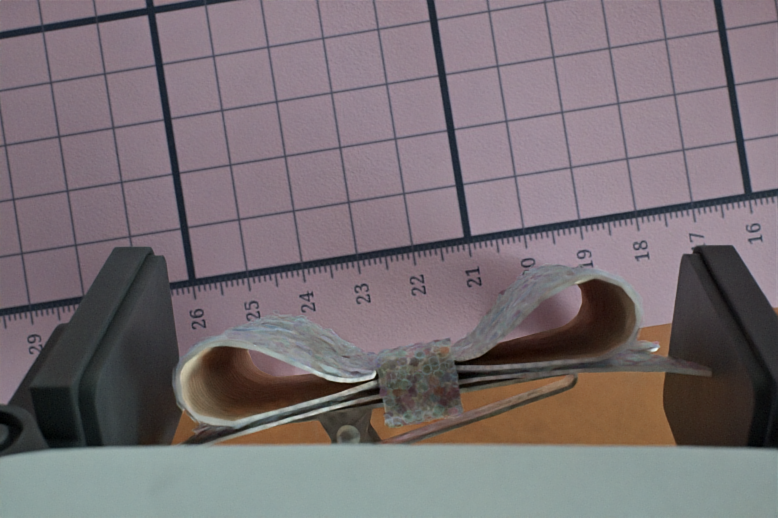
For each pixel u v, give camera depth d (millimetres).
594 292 155
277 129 176
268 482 83
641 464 84
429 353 145
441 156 175
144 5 177
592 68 174
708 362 136
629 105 174
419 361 145
